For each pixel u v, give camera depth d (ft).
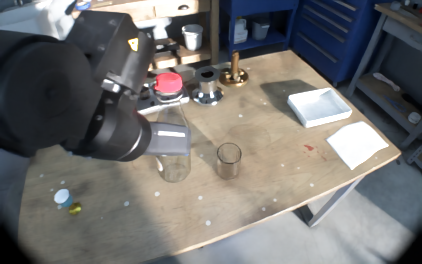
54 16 6.382
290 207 1.845
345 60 6.106
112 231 1.689
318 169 2.115
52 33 5.838
